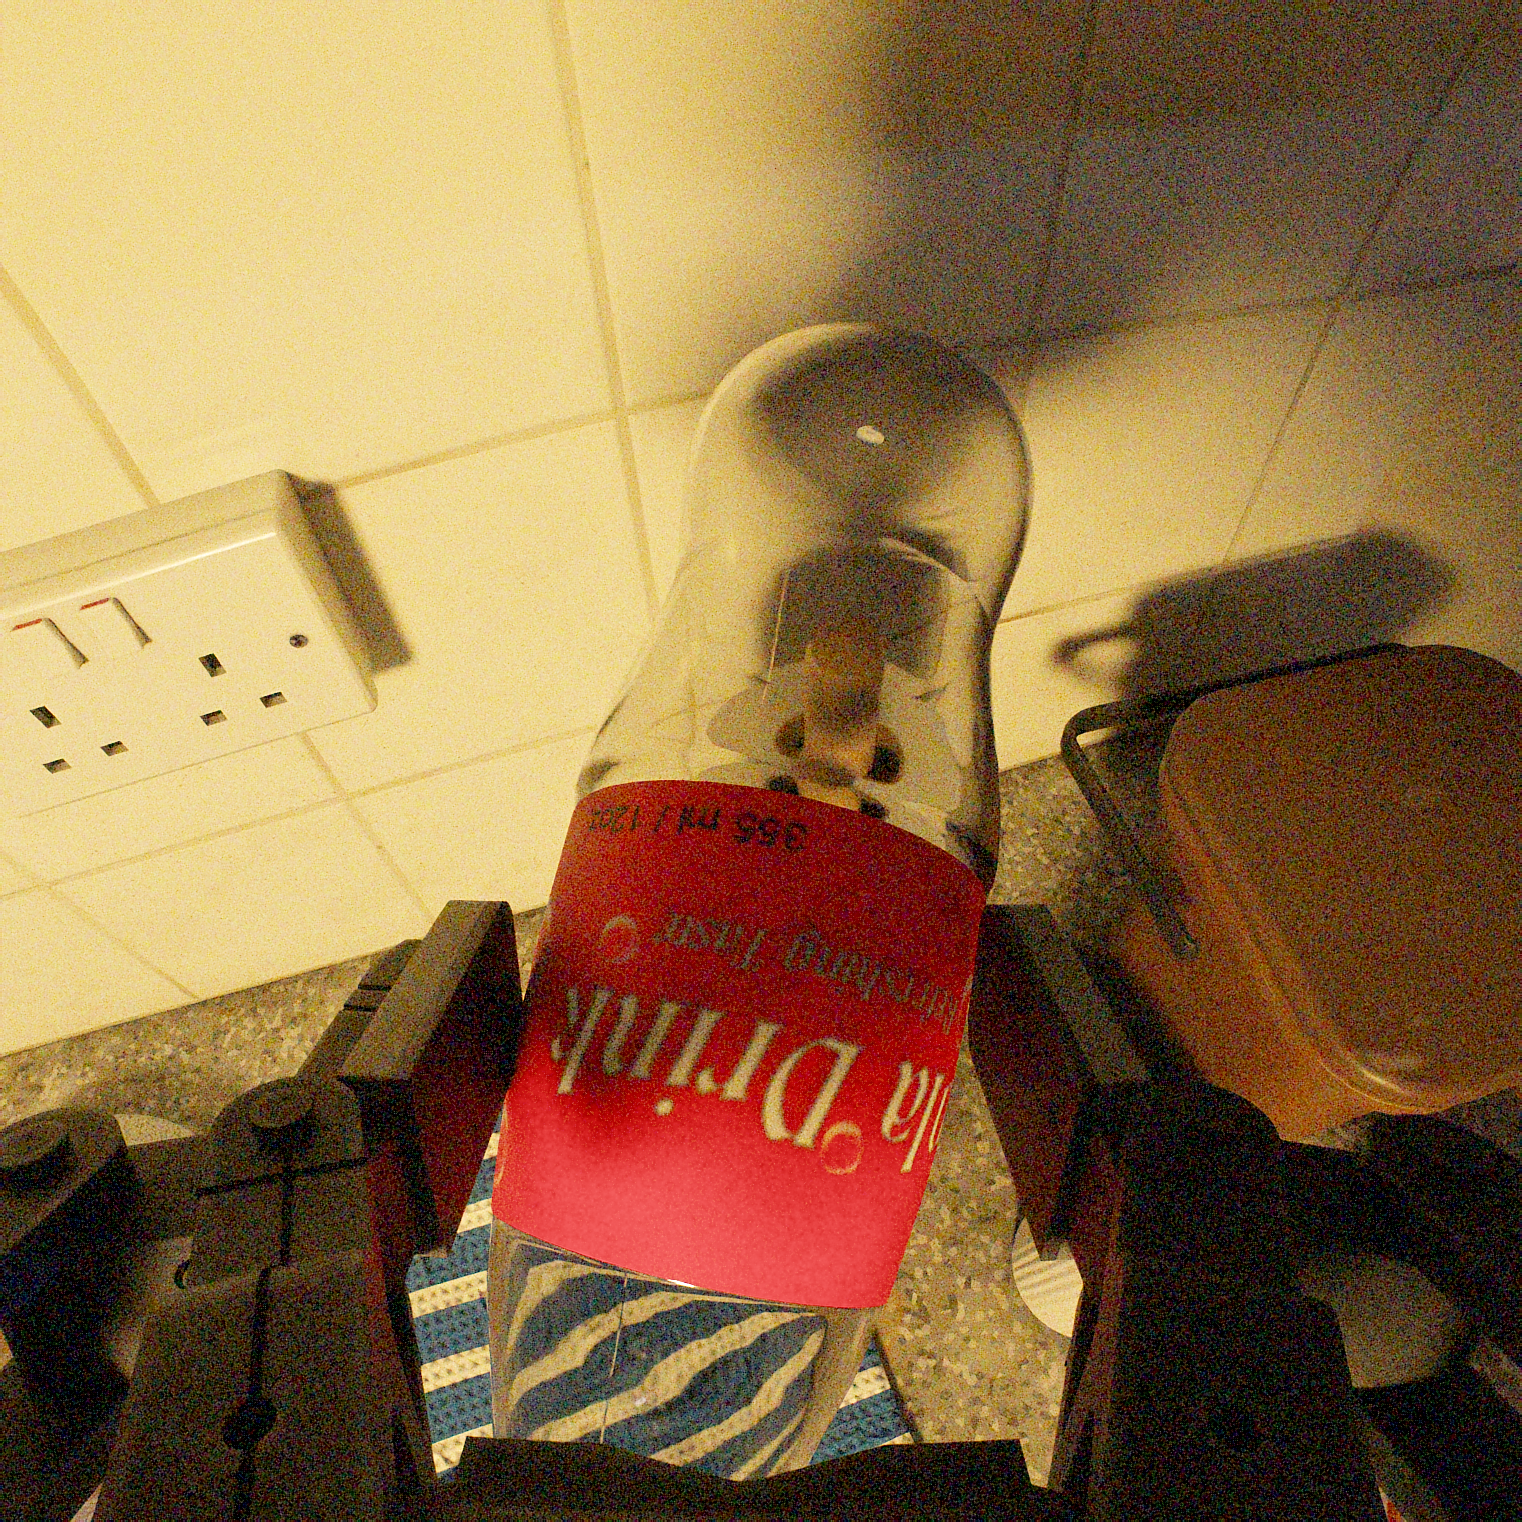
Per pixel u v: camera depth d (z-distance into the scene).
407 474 0.278
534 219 0.227
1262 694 0.334
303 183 0.201
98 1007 0.454
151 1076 0.455
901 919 0.099
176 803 0.356
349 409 0.254
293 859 0.410
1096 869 0.509
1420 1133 0.063
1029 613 0.435
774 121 0.224
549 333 0.256
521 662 0.360
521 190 0.220
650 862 0.100
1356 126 0.270
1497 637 0.658
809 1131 0.089
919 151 0.241
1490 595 0.595
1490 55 0.265
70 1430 0.059
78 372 0.217
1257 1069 0.313
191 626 0.255
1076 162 0.256
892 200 0.252
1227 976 0.322
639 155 0.222
